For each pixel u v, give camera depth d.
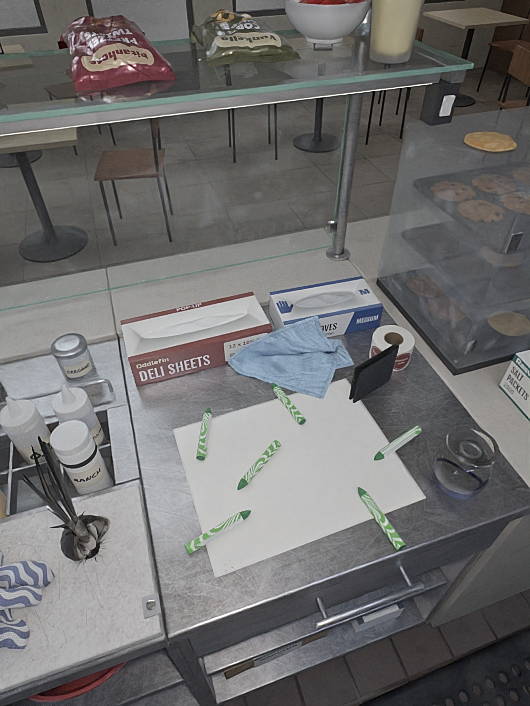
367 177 3.754
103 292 1.212
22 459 0.980
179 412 0.951
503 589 1.296
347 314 1.069
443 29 5.515
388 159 3.997
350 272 1.263
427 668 1.398
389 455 0.873
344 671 1.395
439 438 0.899
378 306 1.081
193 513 0.797
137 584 0.701
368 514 0.792
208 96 0.627
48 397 0.983
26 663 0.631
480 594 1.239
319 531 0.772
